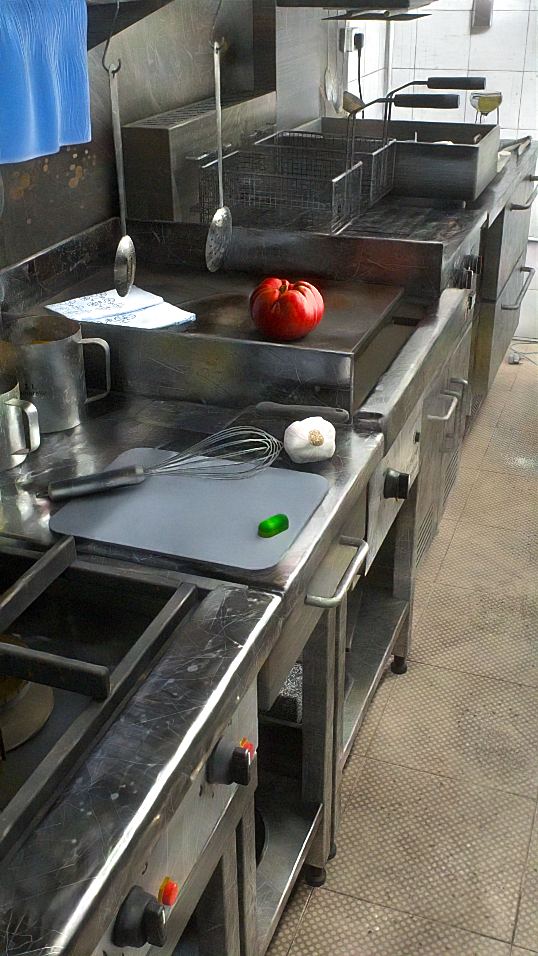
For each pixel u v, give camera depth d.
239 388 1.389
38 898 0.681
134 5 1.755
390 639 1.996
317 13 2.635
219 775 0.936
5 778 0.849
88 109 1.299
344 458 1.264
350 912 1.666
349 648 1.955
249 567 1.035
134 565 1.052
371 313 1.718
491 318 2.875
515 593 2.483
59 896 0.683
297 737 1.751
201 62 2.295
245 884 1.245
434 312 1.708
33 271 1.755
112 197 2.006
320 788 1.602
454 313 1.725
